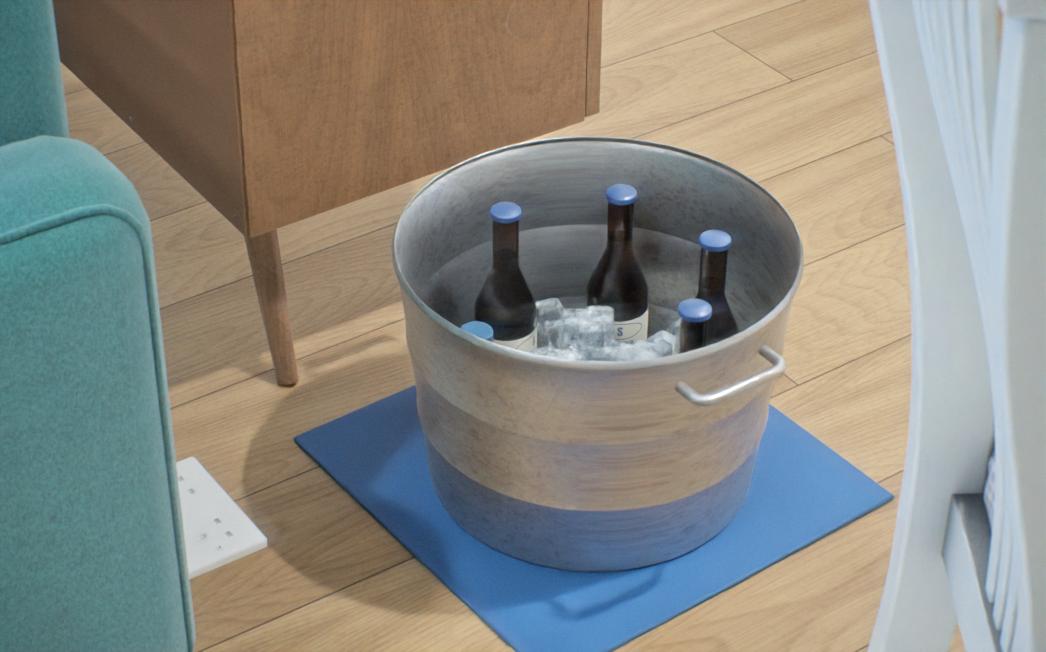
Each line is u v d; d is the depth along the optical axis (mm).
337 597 1909
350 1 1950
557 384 1781
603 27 2791
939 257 1321
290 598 1907
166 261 2344
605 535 1894
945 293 1336
